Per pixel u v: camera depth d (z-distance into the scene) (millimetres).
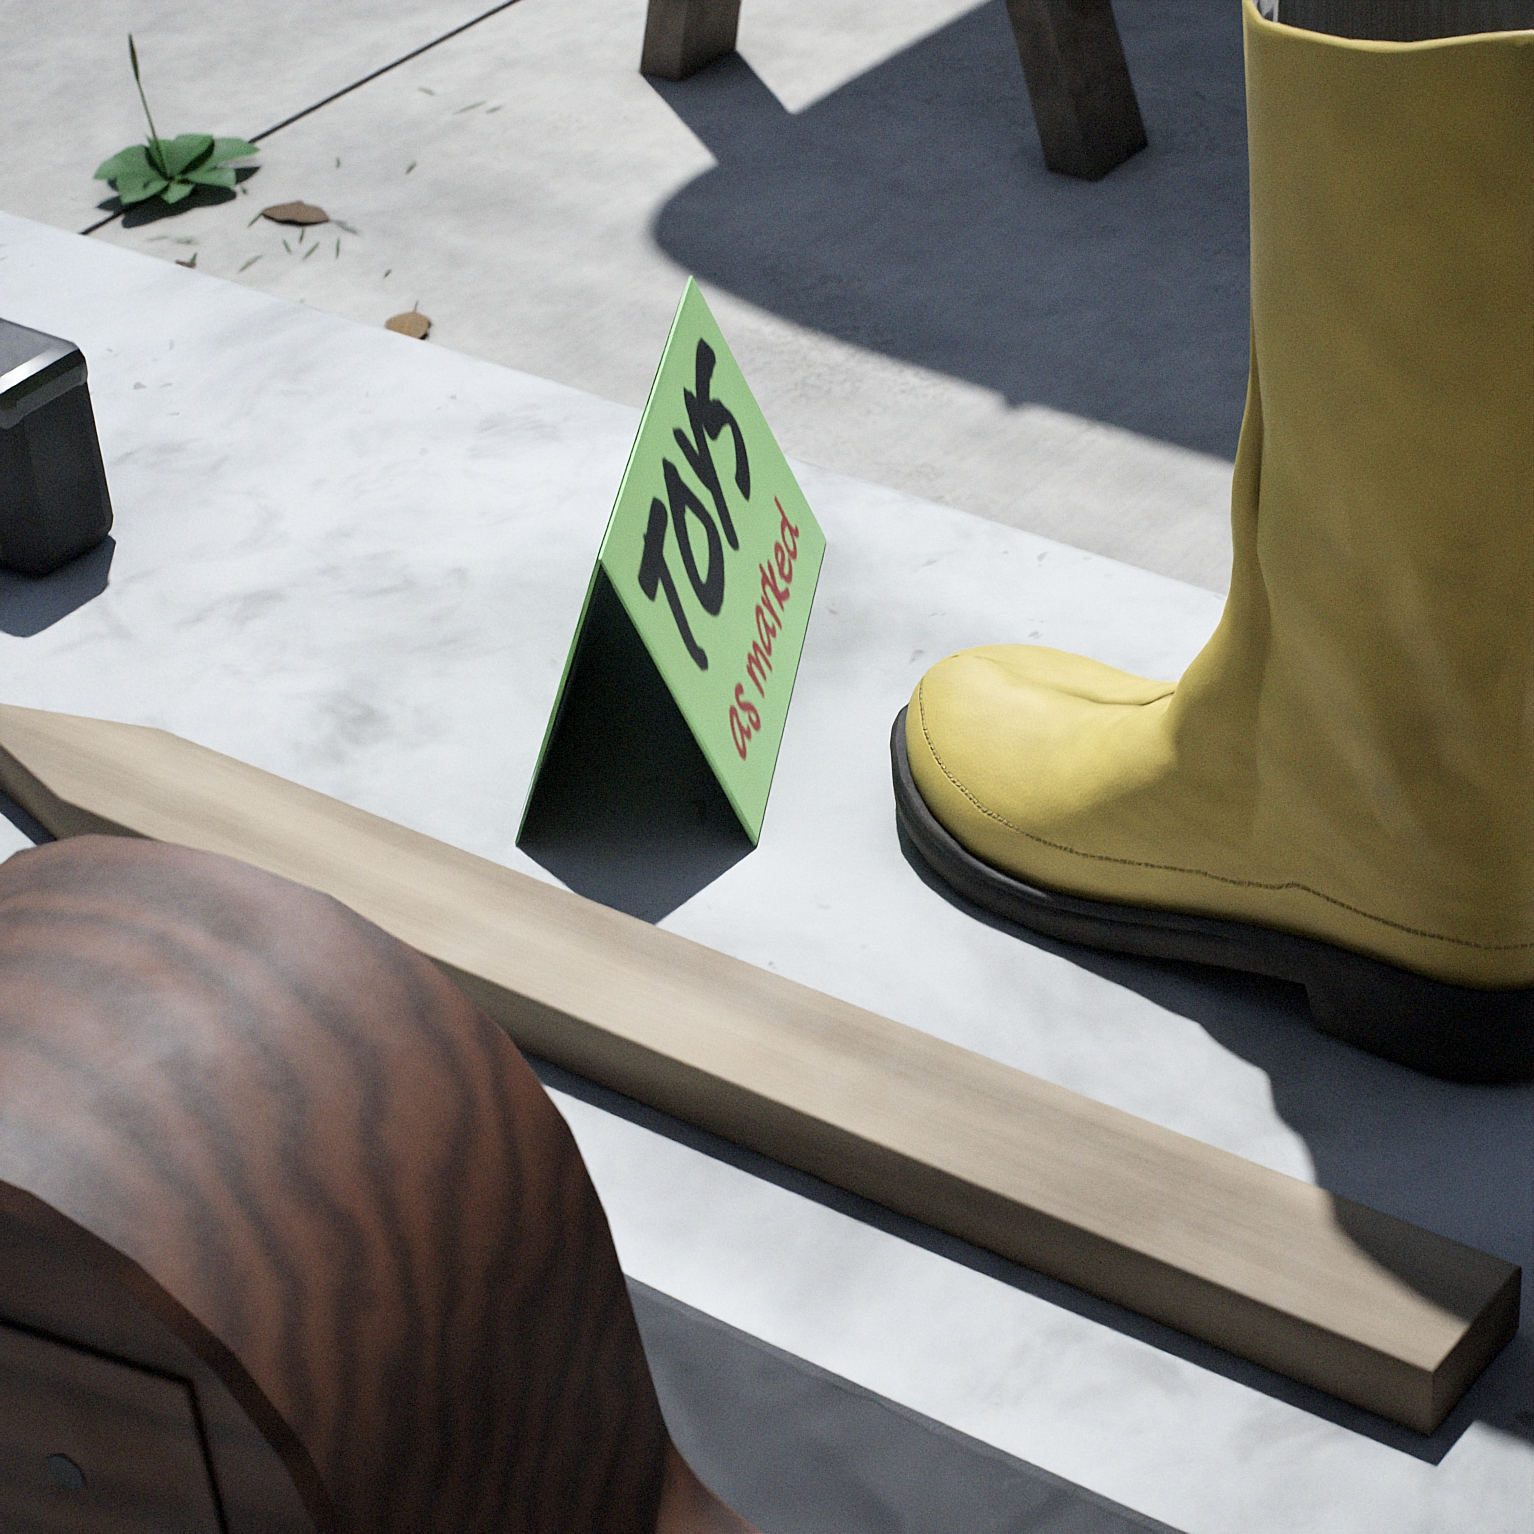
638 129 3114
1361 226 761
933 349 2755
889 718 1015
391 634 1070
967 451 2628
